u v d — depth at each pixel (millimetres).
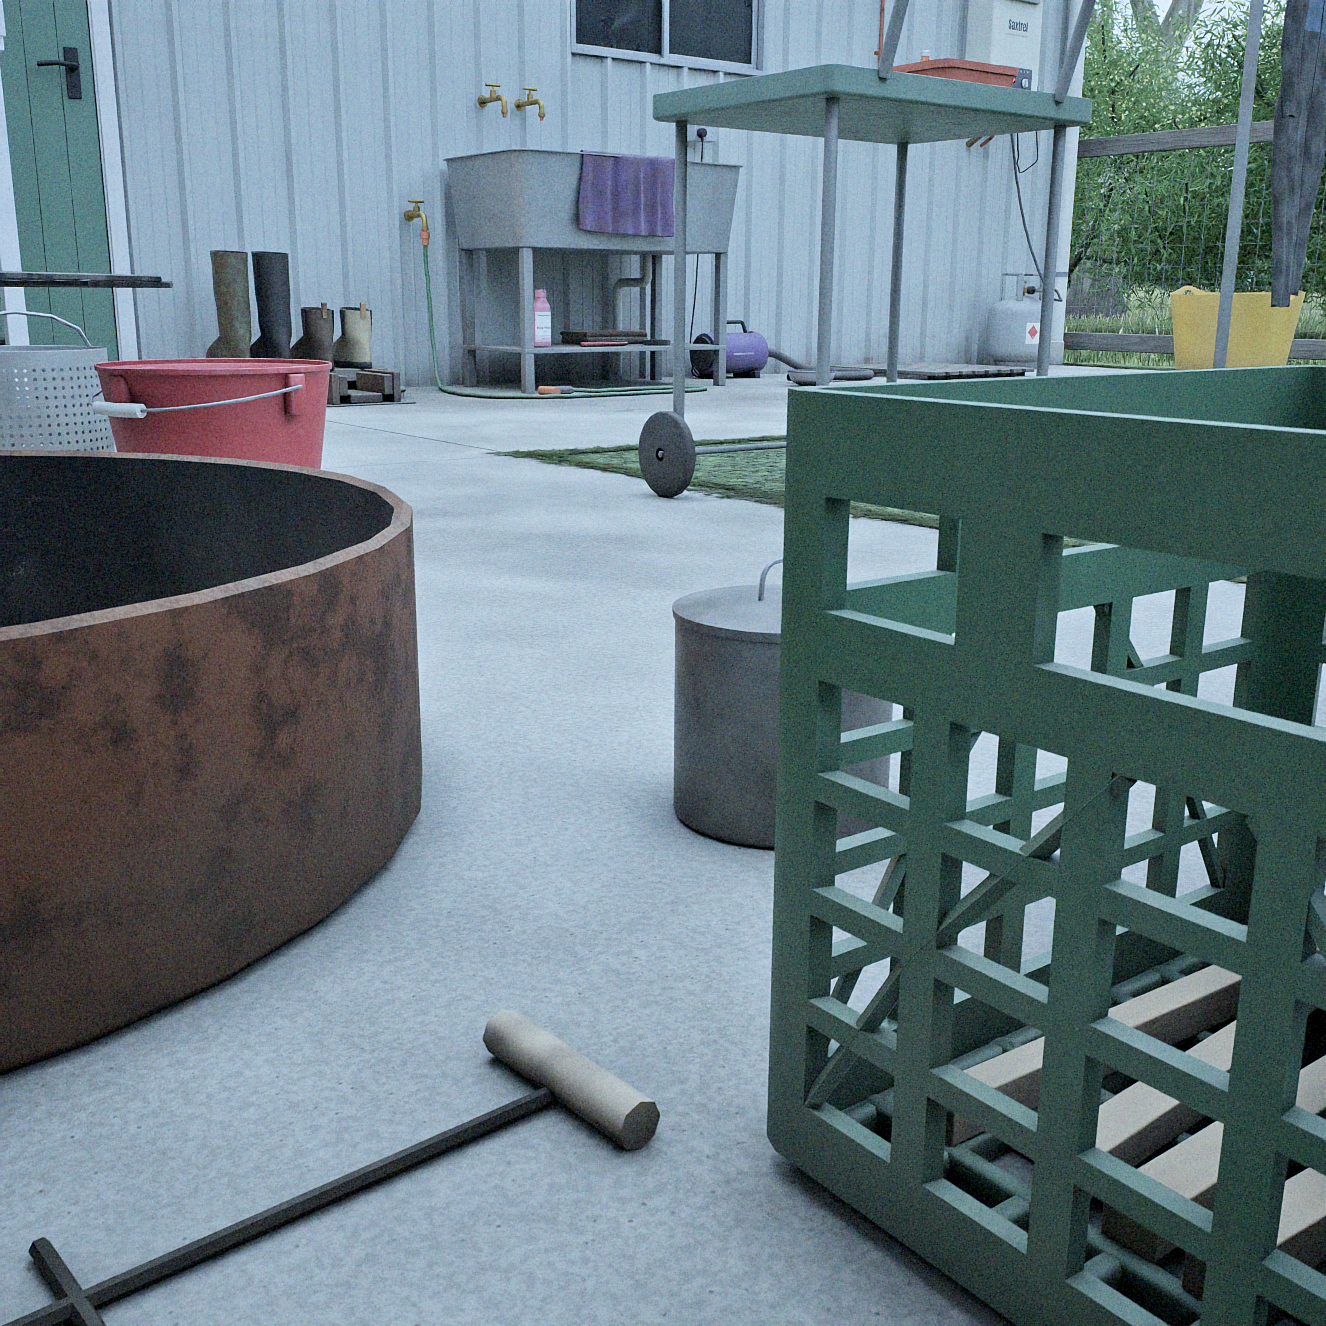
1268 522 352
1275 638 716
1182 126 11459
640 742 1106
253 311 4893
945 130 2417
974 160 6892
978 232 7012
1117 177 11440
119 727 633
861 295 6627
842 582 490
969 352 7153
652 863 870
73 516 1255
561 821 939
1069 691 409
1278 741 359
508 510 2289
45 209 4434
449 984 716
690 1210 540
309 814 749
